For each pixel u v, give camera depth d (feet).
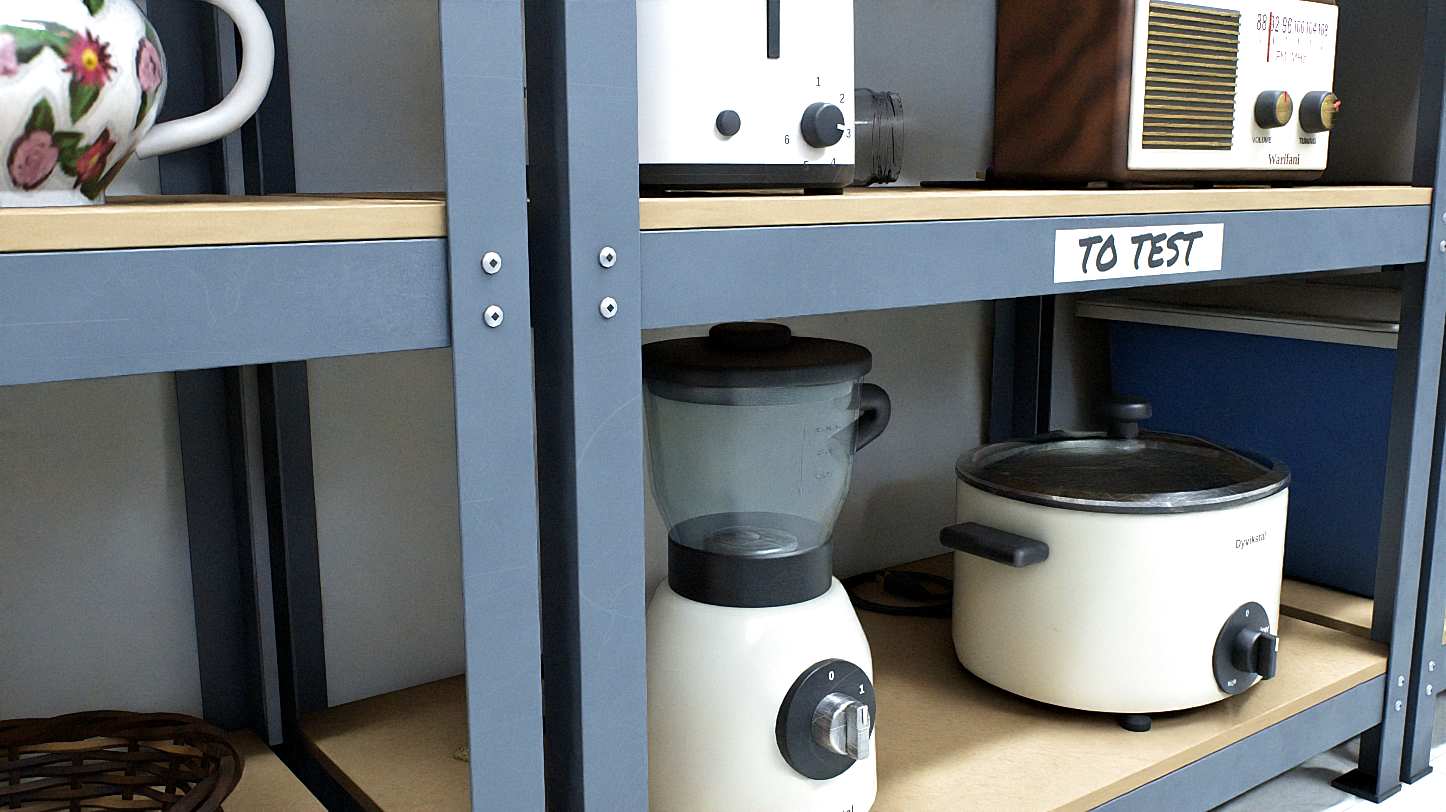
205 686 3.066
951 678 3.426
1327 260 3.060
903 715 3.193
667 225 1.922
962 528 3.176
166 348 1.520
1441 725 4.125
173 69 2.829
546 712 2.034
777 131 2.199
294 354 1.613
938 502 4.625
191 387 2.949
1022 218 2.395
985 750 2.996
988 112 4.493
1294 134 3.234
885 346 4.356
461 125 1.690
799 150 2.233
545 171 1.847
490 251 1.741
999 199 2.347
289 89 2.985
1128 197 2.573
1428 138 3.419
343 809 2.925
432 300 1.713
